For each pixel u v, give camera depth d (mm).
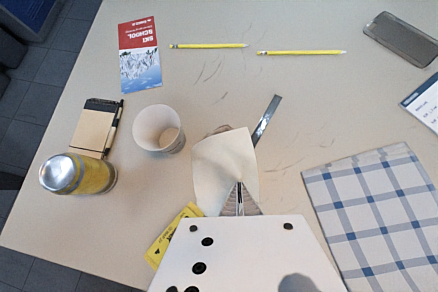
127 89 440
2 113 1373
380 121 364
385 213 317
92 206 378
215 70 432
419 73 381
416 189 321
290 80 406
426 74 379
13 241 376
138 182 381
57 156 292
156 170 384
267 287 92
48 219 380
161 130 392
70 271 1042
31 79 1429
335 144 362
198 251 121
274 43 435
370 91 382
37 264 1070
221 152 326
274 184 354
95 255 353
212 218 154
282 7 459
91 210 376
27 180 408
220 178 326
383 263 297
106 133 403
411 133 353
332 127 371
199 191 358
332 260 313
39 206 389
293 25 442
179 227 147
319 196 335
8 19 1321
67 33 1516
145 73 446
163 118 362
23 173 1229
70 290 1017
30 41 1535
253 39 443
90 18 1533
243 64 428
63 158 289
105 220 368
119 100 437
